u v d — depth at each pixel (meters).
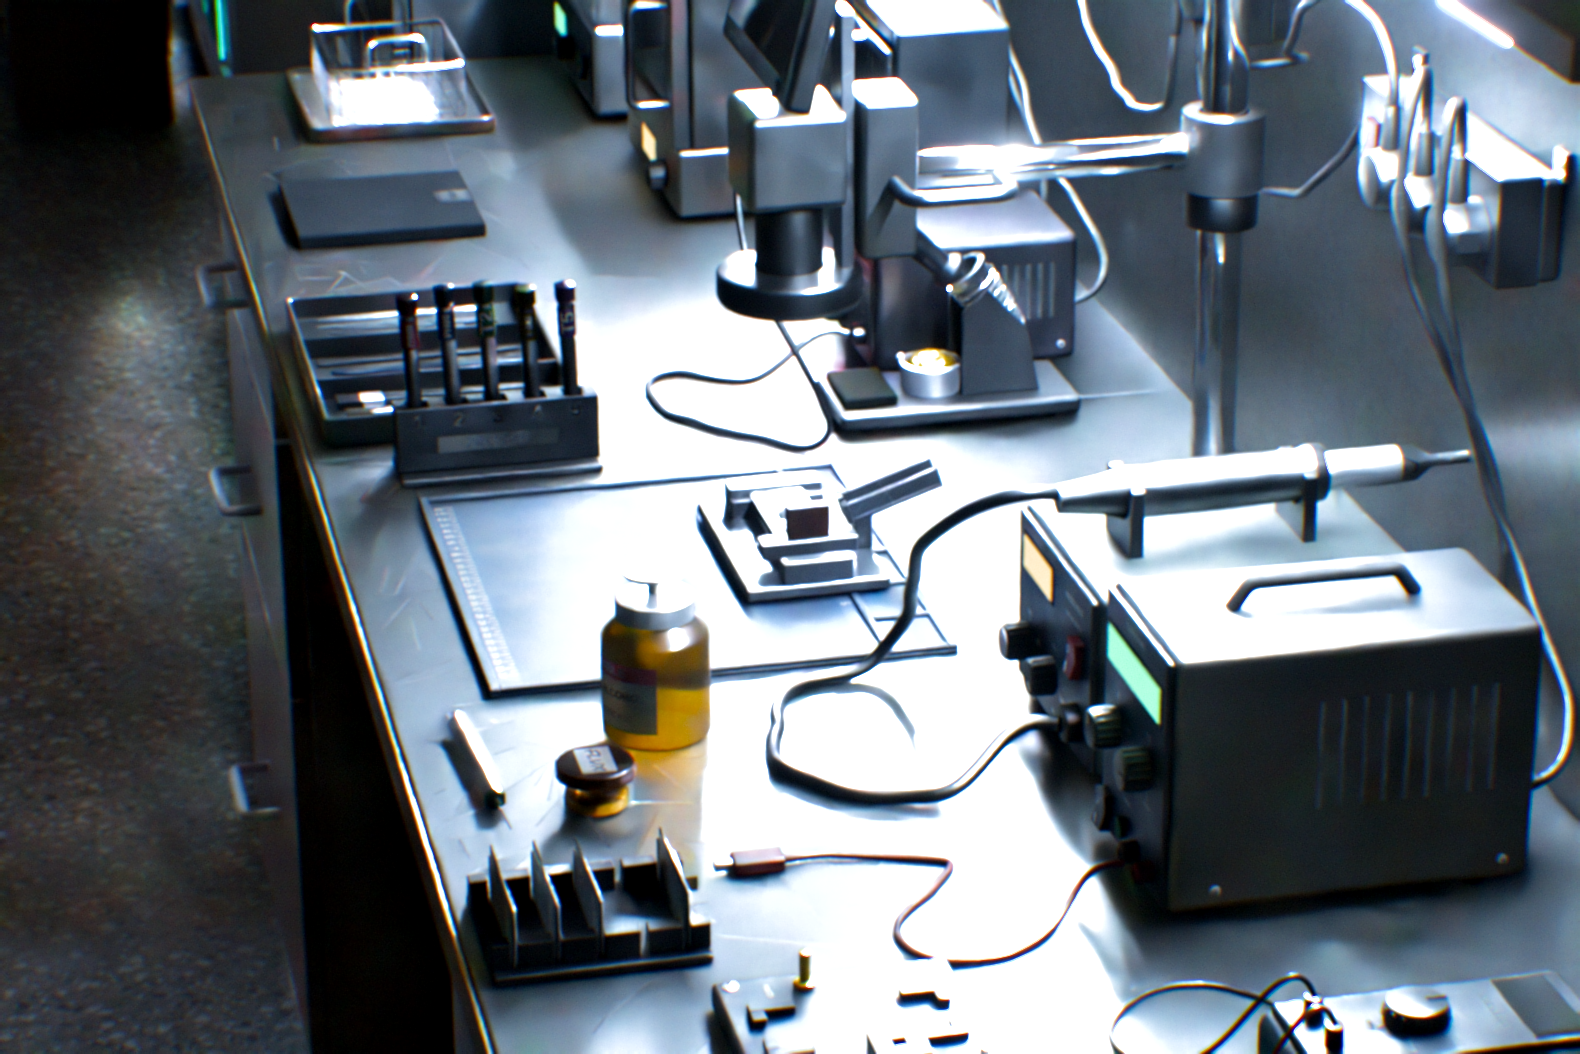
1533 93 2.083
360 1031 3.371
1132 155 2.395
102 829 4.030
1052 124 2.992
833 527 2.465
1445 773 2.000
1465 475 2.226
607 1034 1.899
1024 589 2.239
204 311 5.551
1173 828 1.977
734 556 2.423
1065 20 2.933
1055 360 2.795
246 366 3.388
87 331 5.473
